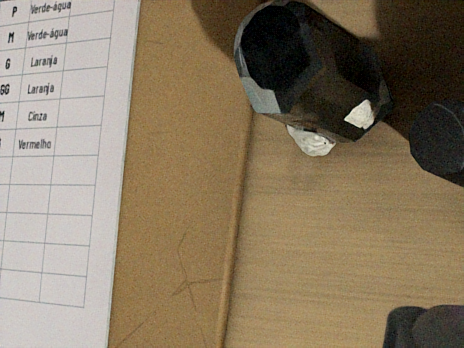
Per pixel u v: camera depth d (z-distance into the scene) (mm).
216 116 238
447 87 209
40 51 276
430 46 213
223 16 242
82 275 254
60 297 257
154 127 249
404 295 207
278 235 228
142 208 247
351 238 217
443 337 59
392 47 218
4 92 283
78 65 267
